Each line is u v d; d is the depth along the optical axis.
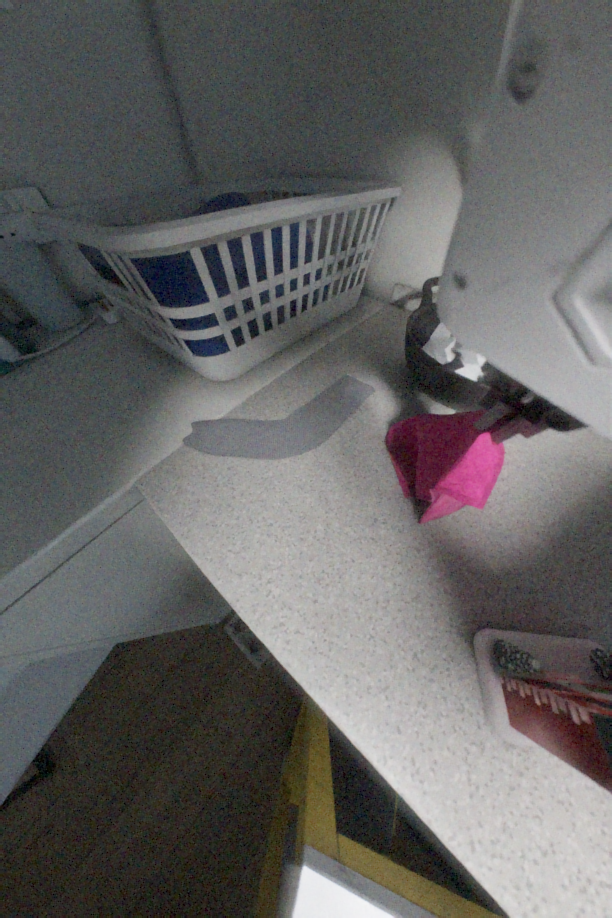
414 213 0.382
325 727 0.325
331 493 0.248
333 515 0.235
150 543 0.340
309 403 0.323
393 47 0.274
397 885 0.149
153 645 0.855
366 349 0.404
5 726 0.585
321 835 0.166
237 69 0.389
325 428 0.295
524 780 0.129
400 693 0.156
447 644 0.171
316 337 0.430
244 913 0.518
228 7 0.338
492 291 0.055
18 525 0.232
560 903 0.104
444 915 0.139
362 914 0.131
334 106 0.348
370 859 0.161
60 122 0.407
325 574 0.204
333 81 0.329
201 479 0.261
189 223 0.175
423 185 0.350
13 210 0.410
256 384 0.354
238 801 0.629
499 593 0.189
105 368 0.398
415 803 0.126
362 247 0.377
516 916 0.103
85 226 0.191
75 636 0.315
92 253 0.297
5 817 0.601
